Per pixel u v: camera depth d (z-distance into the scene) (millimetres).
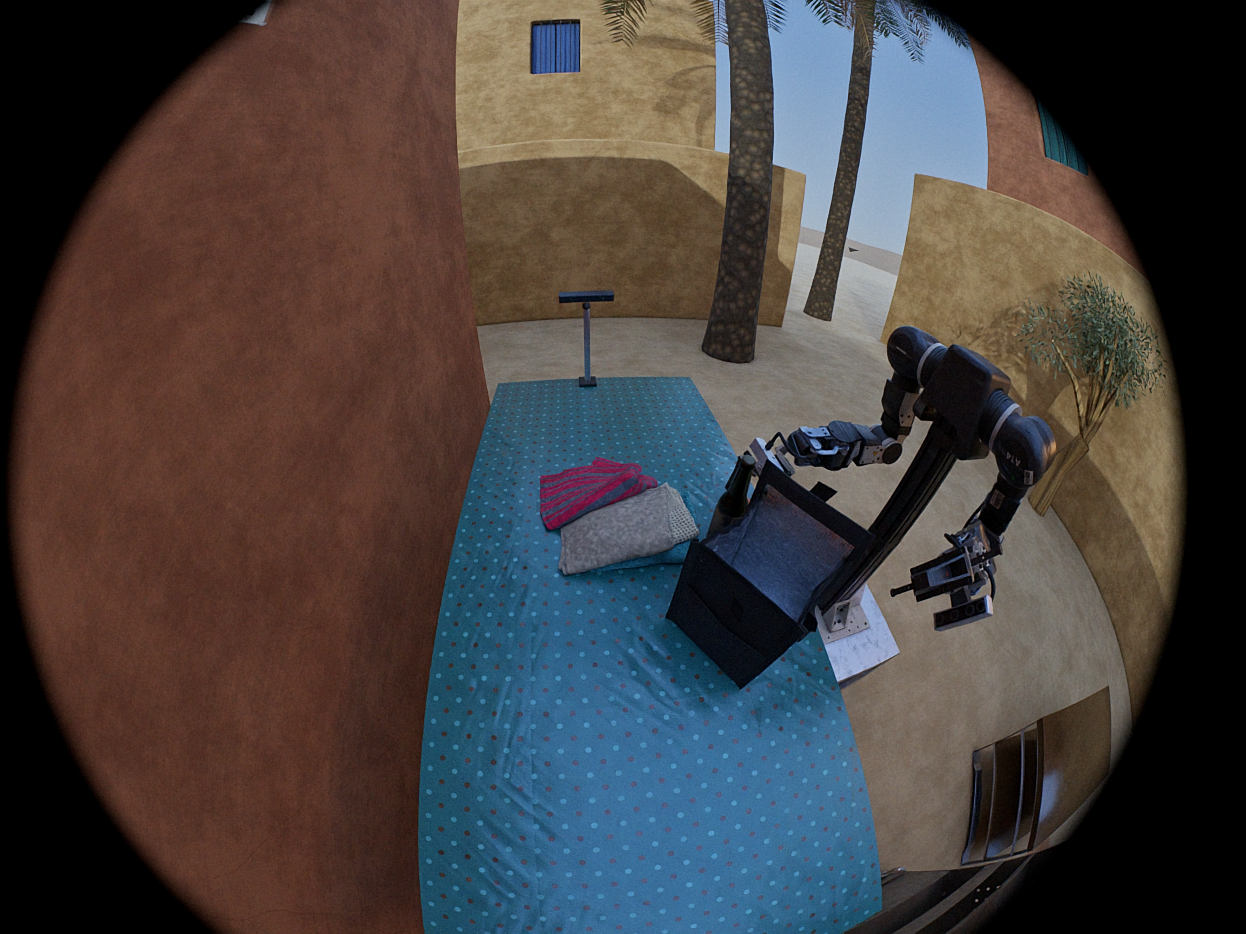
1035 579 1191
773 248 3456
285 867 178
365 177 579
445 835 324
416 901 431
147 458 196
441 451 1370
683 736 456
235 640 325
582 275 3703
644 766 425
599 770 422
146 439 192
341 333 657
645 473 893
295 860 210
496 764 422
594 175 2879
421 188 922
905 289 3604
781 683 505
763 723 458
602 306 3988
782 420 2437
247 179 231
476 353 1904
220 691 261
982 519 409
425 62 558
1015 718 648
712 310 3048
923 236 2842
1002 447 304
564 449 964
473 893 256
